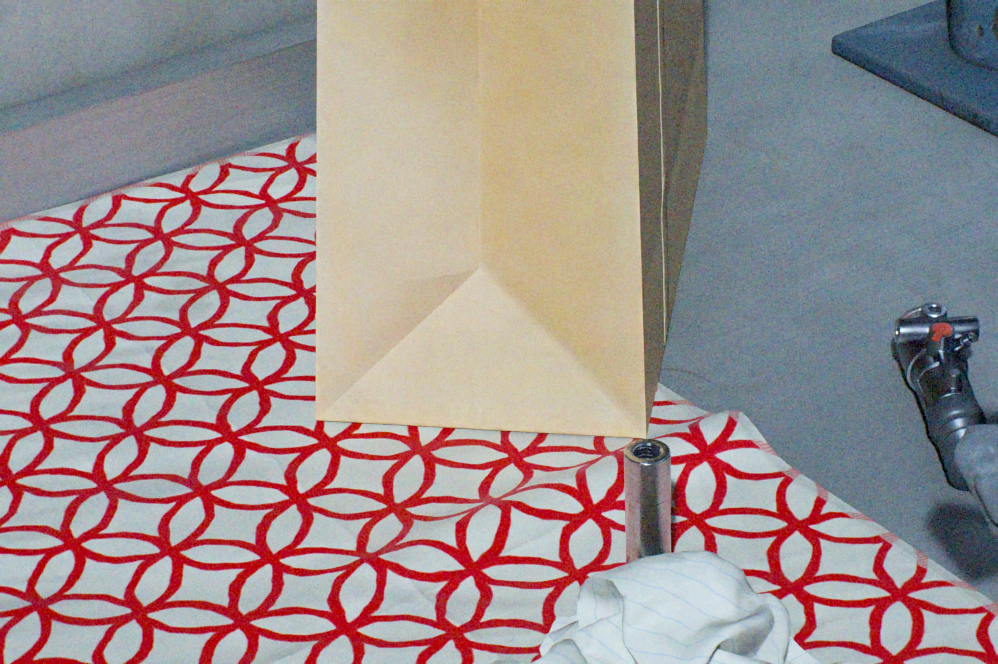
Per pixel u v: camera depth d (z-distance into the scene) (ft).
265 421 3.564
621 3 3.213
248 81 4.199
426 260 3.423
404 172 3.354
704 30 4.553
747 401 3.569
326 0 3.244
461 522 3.310
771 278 3.841
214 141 4.209
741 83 4.376
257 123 4.241
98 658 3.145
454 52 3.319
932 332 3.502
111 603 3.235
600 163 3.325
